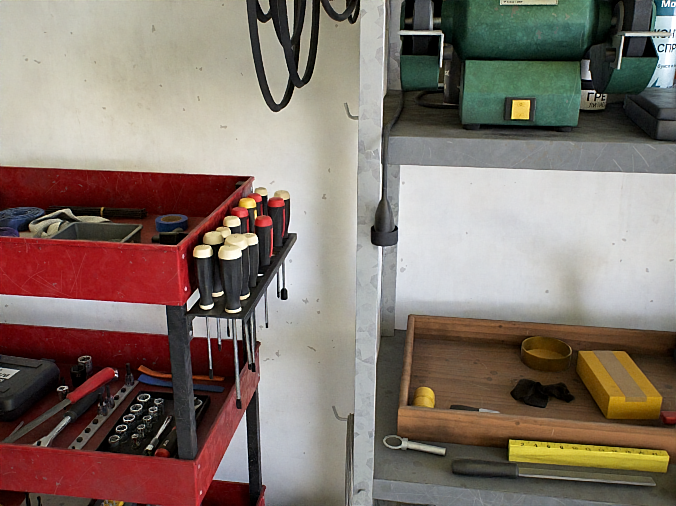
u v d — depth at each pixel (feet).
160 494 3.790
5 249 3.410
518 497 3.405
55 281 3.430
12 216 4.425
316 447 5.829
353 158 4.946
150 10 4.804
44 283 3.443
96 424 4.485
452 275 5.136
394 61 4.331
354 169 4.973
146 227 4.474
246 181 4.419
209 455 3.936
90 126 5.156
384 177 2.880
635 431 3.590
